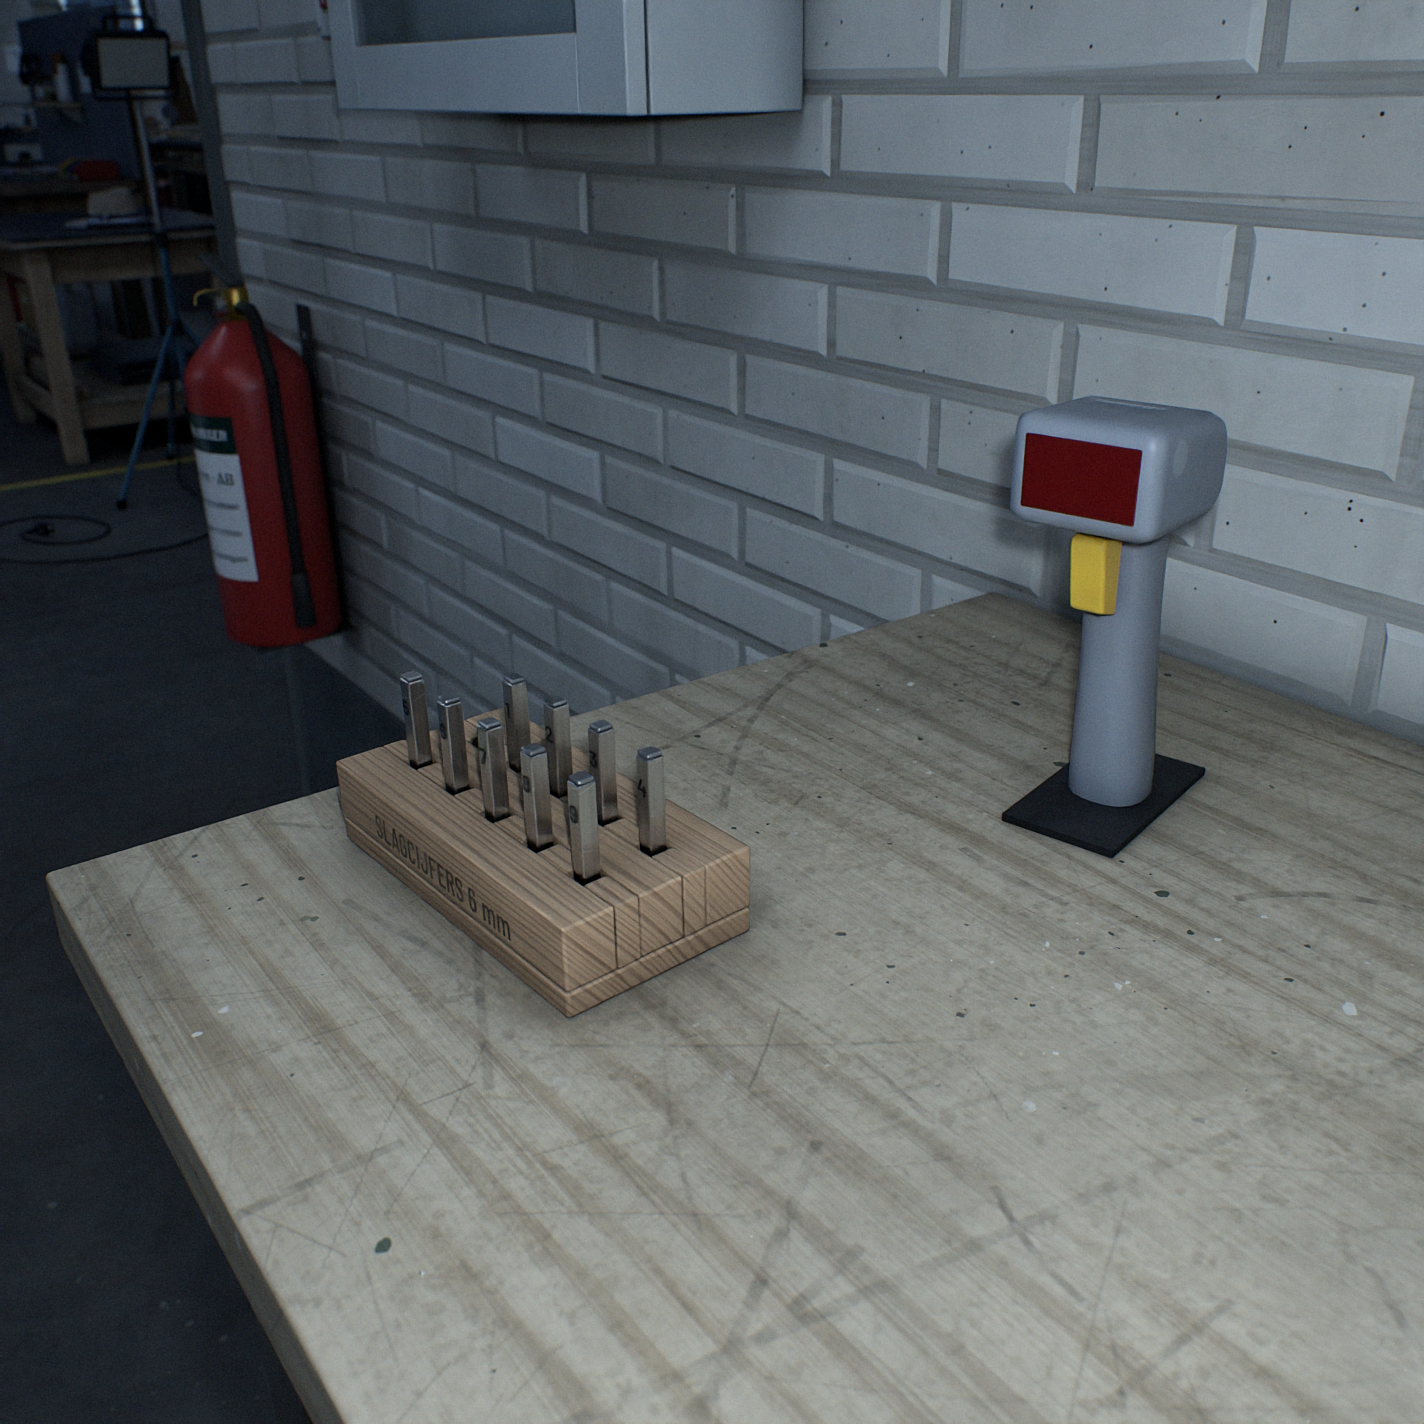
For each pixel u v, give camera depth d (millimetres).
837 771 689
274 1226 419
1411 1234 410
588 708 1462
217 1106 468
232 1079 481
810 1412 358
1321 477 724
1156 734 723
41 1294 1577
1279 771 683
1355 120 660
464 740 584
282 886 596
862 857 613
